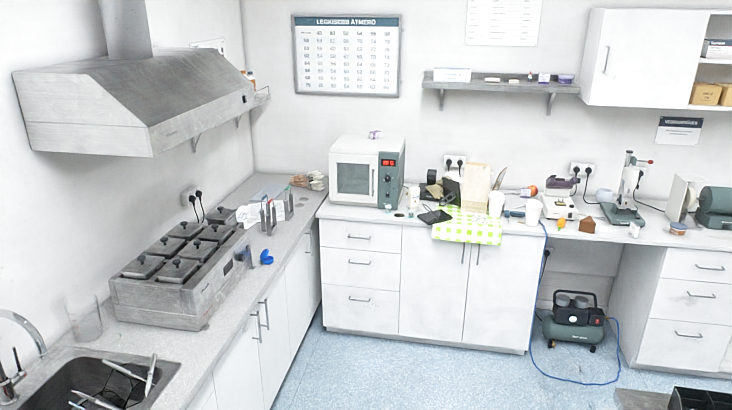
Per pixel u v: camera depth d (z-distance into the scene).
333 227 2.880
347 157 2.825
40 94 1.529
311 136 3.346
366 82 3.122
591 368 2.933
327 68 3.136
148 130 1.504
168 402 1.517
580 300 3.005
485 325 2.937
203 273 1.874
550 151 3.077
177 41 2.435
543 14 2.791
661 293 2.647
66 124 1.553
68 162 1.792
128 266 1.875
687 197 2.673
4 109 1.515
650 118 2.891
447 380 2.845
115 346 1.761
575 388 2.782
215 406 1.835
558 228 2.672
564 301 3.003
